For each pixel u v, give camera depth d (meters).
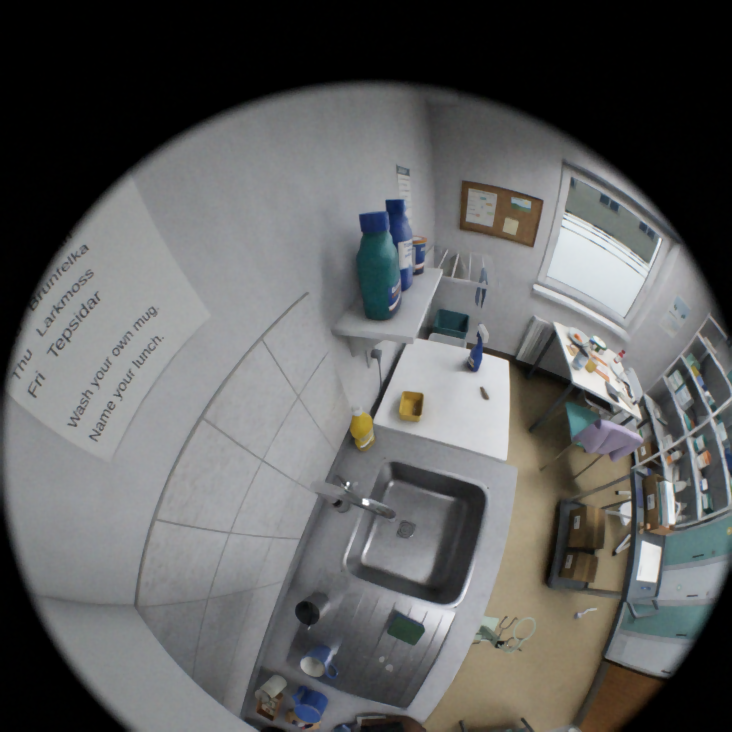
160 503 0.180
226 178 0.070
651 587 0.323
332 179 0.196
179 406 0.191
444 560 0.696
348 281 0.436
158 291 0.106
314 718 0.285
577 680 0.556
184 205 0.062
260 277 0.224
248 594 0.381
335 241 0.322
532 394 1.791
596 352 1.057
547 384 1.824
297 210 0.198
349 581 0.564
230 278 0.182
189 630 0.205
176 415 0.190
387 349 0.909
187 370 0.186
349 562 0.617
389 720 0.312
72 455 0.066
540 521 1.320
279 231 0.200
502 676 0.838
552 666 0.749
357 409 0.548
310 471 0.554
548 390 1.792
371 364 0.748
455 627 0.469
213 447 0.251
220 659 0.270
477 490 0.657
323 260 0.323
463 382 0.887
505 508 0.597
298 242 0.245
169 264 0.099
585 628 0.819
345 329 0.436
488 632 0.950
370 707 0.362
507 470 0.646
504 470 0.648
